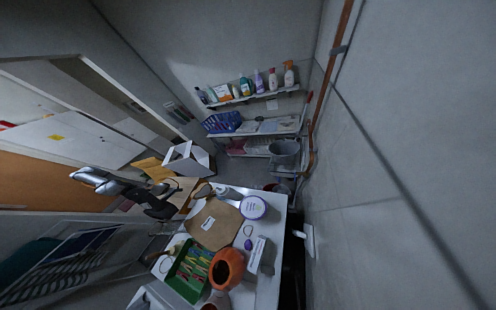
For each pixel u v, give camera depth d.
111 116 1.851
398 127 0.117
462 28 0.076
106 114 1.801
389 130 0.127
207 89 1.300
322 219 0.314
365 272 0.136
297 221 0.979
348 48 0.260
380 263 0.116
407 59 0.114
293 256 0.925
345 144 0.218
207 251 0.471
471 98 0.070
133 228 1.301
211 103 1.449
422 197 0.090
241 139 2.195
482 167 0.063
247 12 0.784
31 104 1.368
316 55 0.788
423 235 0.083
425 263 0.080
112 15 0.960
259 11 0.768
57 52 0.809
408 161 0.104
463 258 0.067
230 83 1.269
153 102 1.377
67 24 0.834
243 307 0.344
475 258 0.063
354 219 0.167
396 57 0.127
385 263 0.111
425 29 0.099
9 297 0.562
